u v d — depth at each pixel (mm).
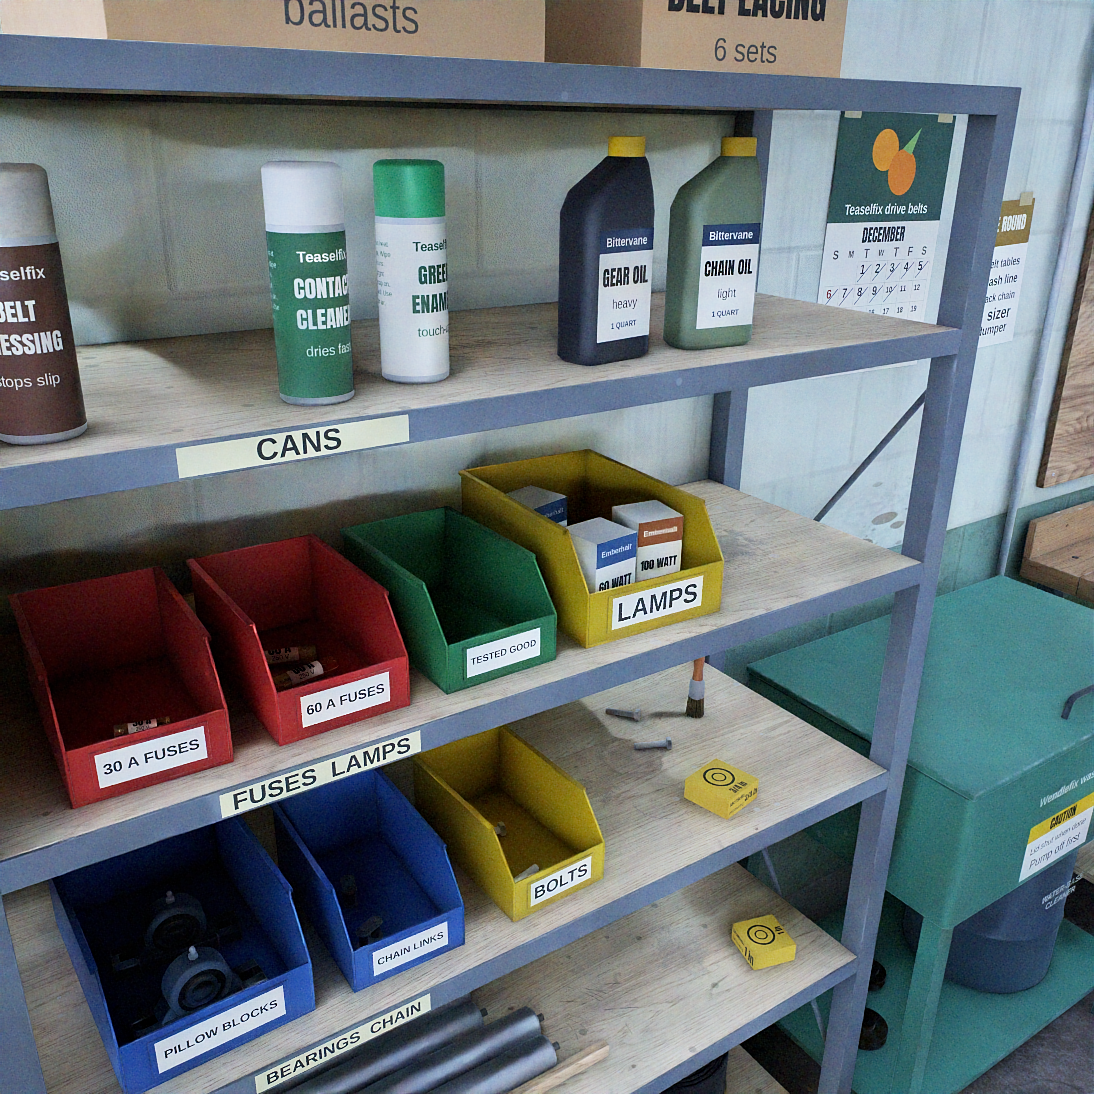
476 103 1309
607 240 1032
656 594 1208
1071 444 2374
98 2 735
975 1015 2088
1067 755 1690
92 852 871
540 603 1152
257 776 943
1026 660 1943
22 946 1206
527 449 1540
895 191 1803
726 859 1393
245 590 1175
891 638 1505
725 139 1115
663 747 1611
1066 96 1987
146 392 949
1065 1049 2215
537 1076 1449
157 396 936
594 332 1061
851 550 1469
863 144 1723
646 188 1052
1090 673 1899
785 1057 2187
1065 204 2097
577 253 1038
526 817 1437
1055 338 2233
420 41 886
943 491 1401
